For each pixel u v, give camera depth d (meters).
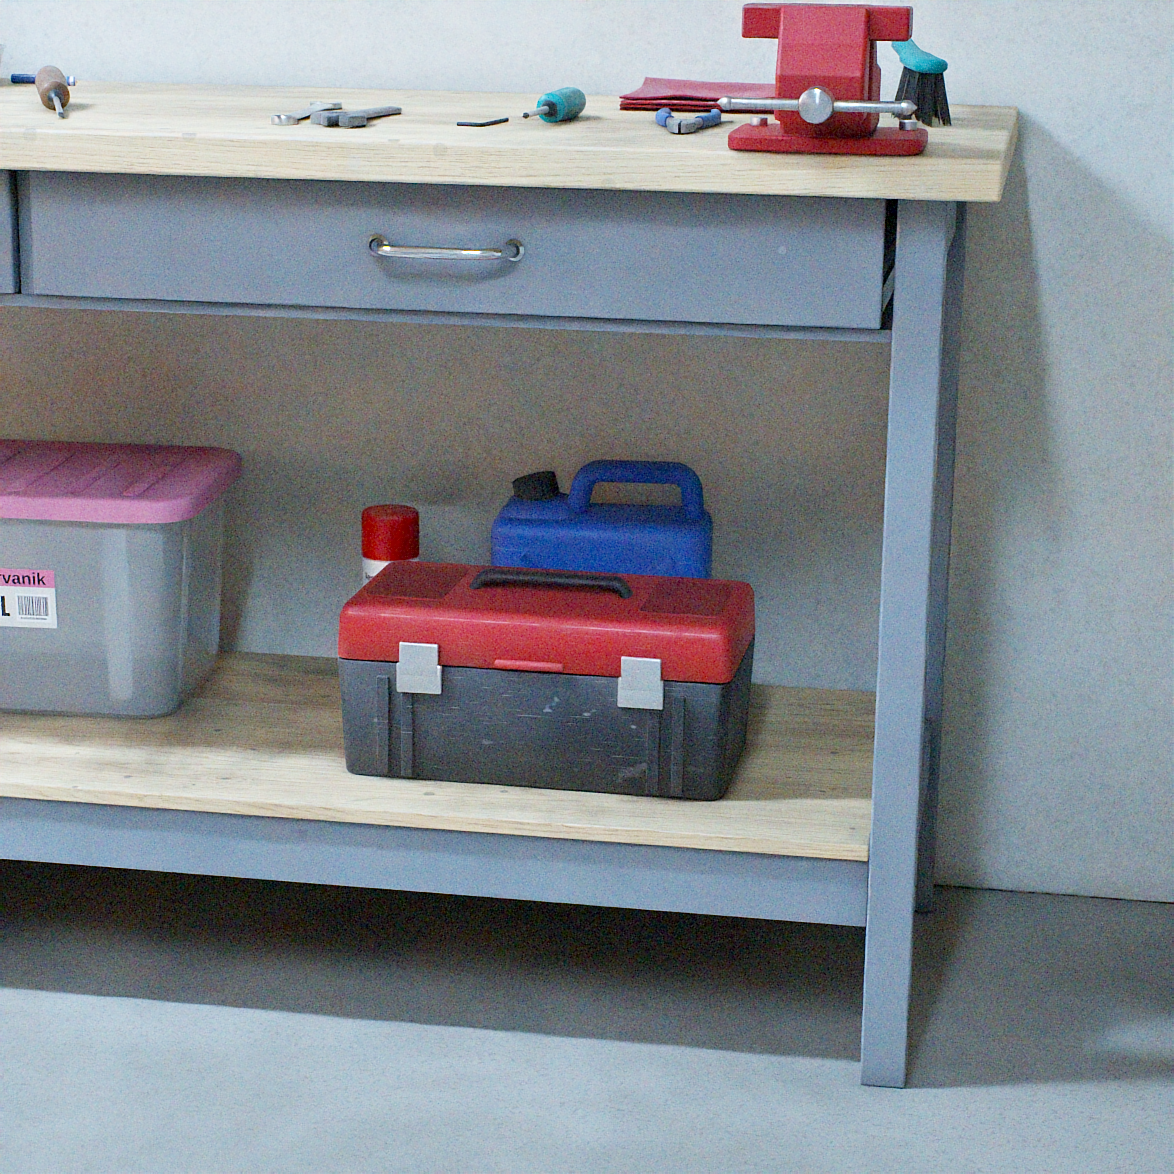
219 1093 2.550
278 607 3.178
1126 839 3.064
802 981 2.833
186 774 2.701
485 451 3.085
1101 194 2.890
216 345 3.110
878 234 2.378
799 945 2.930
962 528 3.008
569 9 2.942
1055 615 3.014
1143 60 2.848
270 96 2.855
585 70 2.956
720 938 2.947
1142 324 2.917
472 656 2.644
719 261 2.409
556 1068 2.615
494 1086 2.573
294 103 2.766
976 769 3.075
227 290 2.498
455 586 2.735
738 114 2.709
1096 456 2.961
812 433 3.011
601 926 2.976
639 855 2.578
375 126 2.510
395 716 2.678
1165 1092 2.581
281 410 3.116
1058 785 3.062
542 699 2.643
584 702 2.635
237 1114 2.506
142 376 3.136
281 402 3.114
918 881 3.020
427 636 2.649
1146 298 2.909
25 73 3.070
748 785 2.692
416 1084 2.575
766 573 3.061
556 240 2.431
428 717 2.671
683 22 2.924
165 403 3.139
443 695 2.661
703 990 2.806
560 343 3.037
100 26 3.041
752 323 2.419
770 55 2.916
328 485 3.129
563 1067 2.617
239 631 3.194
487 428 3.077
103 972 2.830
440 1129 2.482
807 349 2.989
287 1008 2.746
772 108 2.236
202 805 2.638
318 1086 2.568
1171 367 2.923
